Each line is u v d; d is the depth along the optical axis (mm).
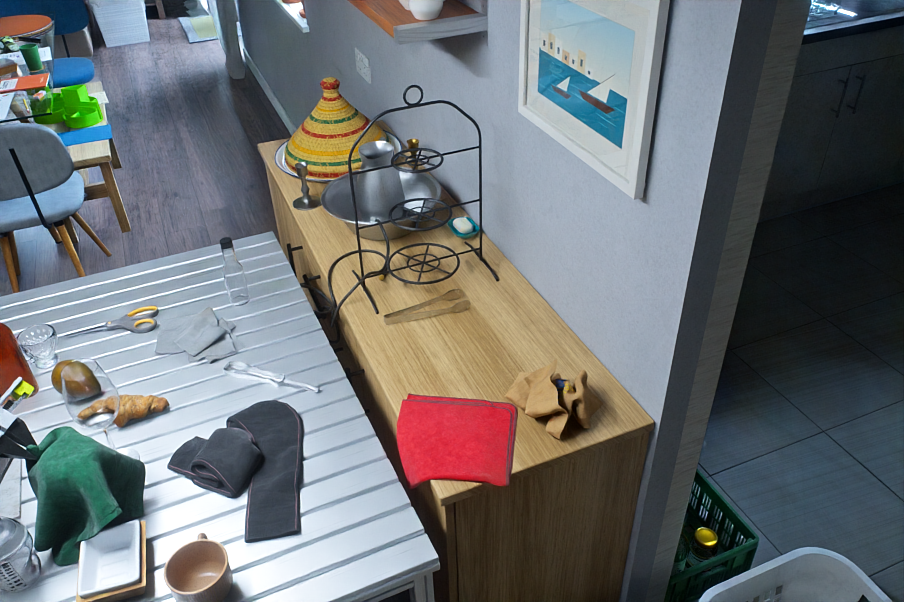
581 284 1548
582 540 1559
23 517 1260
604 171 1304
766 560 2062
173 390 1509
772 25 990
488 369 1541
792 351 2759
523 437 1386
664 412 1385
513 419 1421
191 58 5705
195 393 1493
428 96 2118
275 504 1252
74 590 1145
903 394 2560
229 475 1273
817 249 3299
